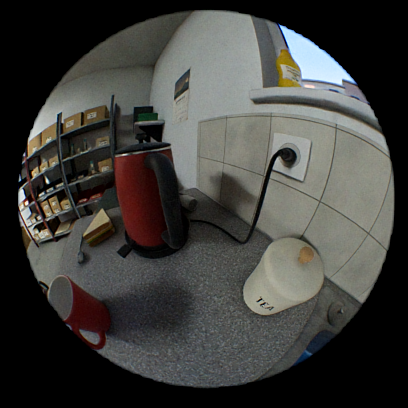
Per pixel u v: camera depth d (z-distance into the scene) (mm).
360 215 70
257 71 153
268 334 71
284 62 88
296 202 203
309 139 142
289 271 89
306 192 178
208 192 490
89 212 1233
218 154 379
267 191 264
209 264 214
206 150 428
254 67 150
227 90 259
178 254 232
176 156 720
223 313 122
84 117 591
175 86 509
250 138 260
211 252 243
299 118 140
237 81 216
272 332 72
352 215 88
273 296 81
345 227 102
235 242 270
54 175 660
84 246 178
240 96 236
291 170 183
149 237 198
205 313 122
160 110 854
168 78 575
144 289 146
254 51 110
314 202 166
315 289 59
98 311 54
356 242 72
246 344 63
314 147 138
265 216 284
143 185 163
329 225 137
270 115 191
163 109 777
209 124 370
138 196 165
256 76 165
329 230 137
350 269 69
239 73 195
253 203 310
